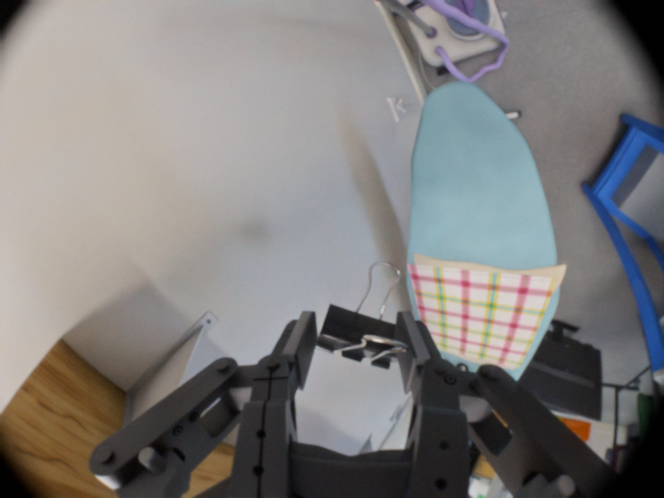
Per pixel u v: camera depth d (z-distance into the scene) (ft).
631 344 1.453
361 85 1.537
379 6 1.829
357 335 0.336
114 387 0.503
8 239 0.267
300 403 1.207
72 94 0.368
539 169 2.117
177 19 0.567
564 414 3.400
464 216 0.920
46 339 0.354
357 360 0.390
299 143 1.133
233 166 0.887
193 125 0.739
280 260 1.087
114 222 0.566
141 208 0.635
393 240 1.906
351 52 1.446
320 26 1.186
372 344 0.324
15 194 0.278
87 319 0.484
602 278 1.869
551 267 0.687
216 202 0.847
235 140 0.880
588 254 1.987
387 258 1.840
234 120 0.864
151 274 0.670
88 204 0.491
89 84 0.405
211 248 0.842
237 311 0.929
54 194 0.393
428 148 0.840
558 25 0.805
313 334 0.333
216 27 0.706
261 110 0.954
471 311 1.240
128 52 0.474
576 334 2.665
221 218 0.867
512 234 0.779
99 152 0.496
